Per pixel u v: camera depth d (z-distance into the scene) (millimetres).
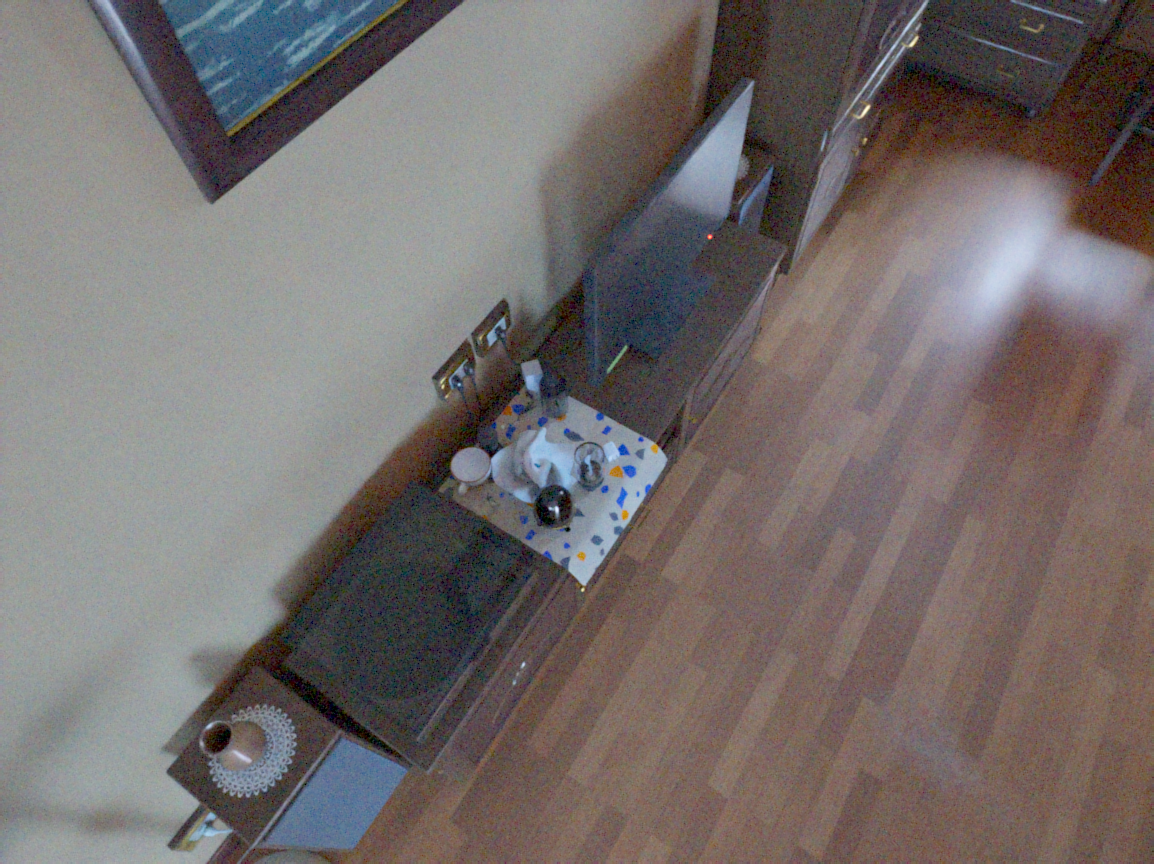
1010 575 2365
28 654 1111
